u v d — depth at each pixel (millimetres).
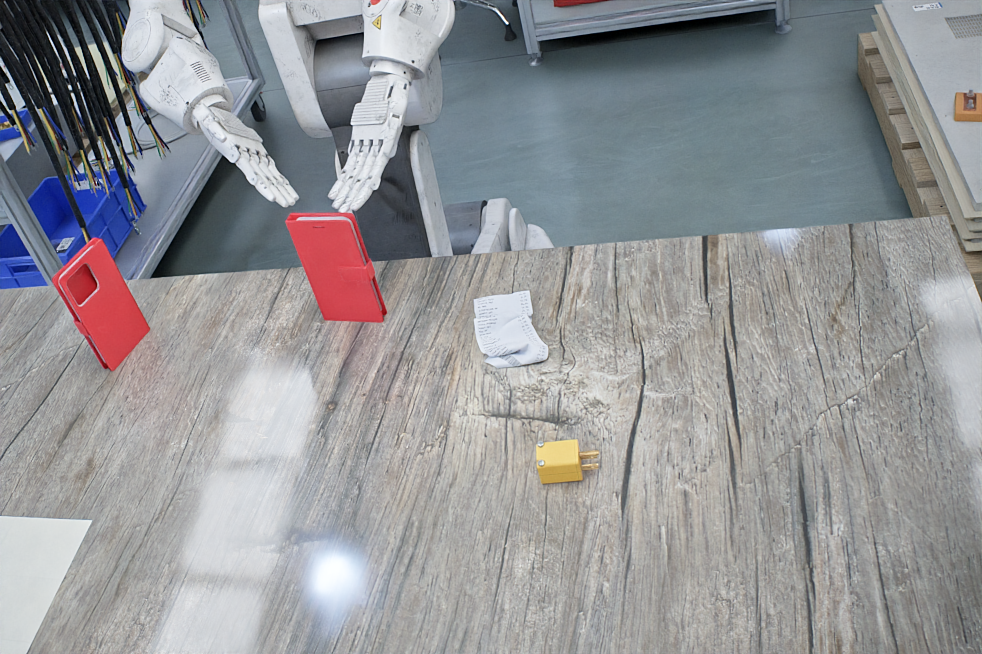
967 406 851
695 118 2754
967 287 963
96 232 2581
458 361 1084
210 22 4451
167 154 3076
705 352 995
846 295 1003
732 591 775
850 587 748
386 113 1125
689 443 908
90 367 1256
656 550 826
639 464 905
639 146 2716
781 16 2978
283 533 952
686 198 2471
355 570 894
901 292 984
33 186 3152
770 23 3077
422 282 1216
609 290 1111
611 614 789
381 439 1020
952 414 849
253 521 974
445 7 1169
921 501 790
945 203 2005
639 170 2624
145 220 2773
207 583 925
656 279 1104
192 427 1112
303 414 1081
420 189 1430
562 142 2838
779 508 825
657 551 825
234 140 1207
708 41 3089
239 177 3189
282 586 900
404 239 1467
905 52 2297
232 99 1292
